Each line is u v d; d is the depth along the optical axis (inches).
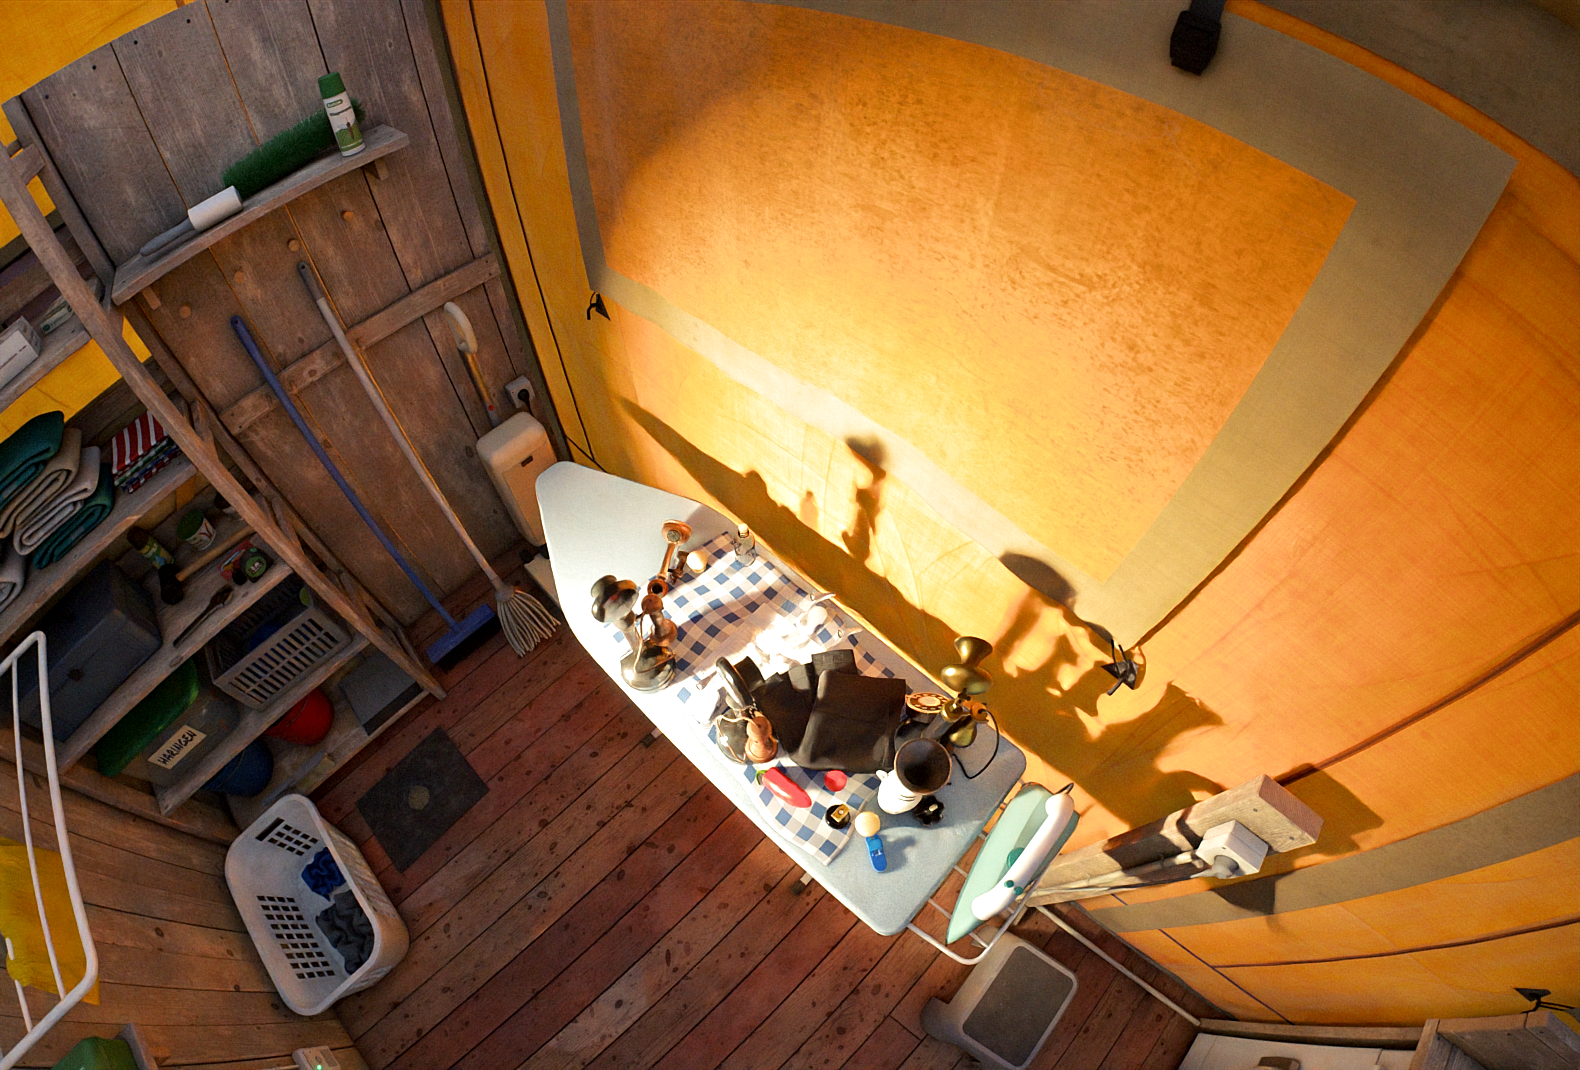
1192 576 24.98
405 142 38.52
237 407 43.90
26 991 15.58
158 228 30.78
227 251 36.69
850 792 35.98
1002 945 51.80
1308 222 14.09
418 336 57.10
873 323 30.03
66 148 21.47
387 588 71.44
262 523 41.06
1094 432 24.48
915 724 36.72
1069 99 16.93
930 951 57.50
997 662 42.37
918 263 25.80
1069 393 24.36
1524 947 17.82
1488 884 19.05
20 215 16.28
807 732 36.61
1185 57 13.46
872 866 33.34
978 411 28.76
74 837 29.18
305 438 49.60
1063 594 32.00
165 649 38.91
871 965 56.61
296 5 29.26
